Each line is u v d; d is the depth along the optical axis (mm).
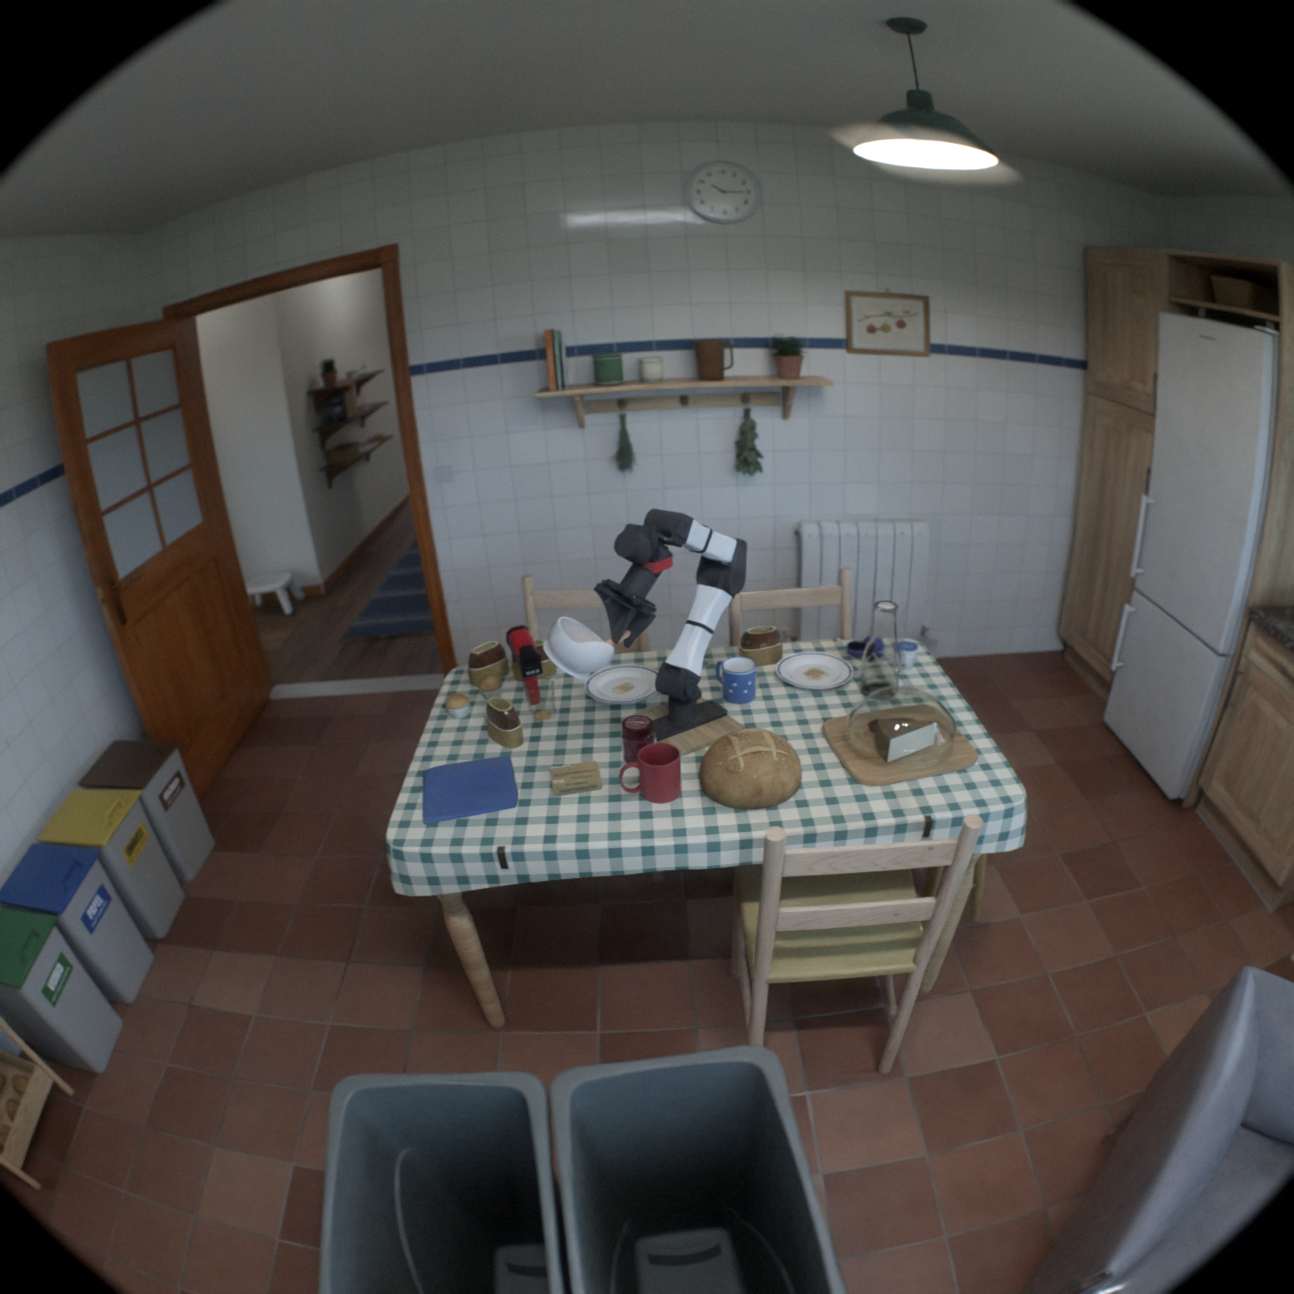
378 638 4069
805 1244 641
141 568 2402
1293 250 1533
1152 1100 974
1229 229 1864
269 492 4401
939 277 2579
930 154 1373
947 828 1405
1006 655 3473
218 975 1943
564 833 1436
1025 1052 1579
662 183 2397
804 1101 1569
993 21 934
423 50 1213
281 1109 1533
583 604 2275
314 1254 1147
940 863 1214
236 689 3156
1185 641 2194
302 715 3360
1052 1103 1416
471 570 3221
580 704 1861
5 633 1816
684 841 1399
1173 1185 618
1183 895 1940
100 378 2012
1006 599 3341
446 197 2386
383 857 2466
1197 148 1355
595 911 2219
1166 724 2343
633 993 1928
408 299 2605
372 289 5502
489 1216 1059
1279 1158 699
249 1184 1299
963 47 1153
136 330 2162
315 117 1552
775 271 2594
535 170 2349
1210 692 2070
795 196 2421
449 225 2452
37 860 1703
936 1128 1433
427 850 1404
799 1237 670
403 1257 748
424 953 2074
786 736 1684
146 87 878
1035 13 820
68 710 2168
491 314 2662
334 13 862
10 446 1757
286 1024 1800
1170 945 1774
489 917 2209
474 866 1417
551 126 2210
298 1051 1717
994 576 3280
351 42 1049
